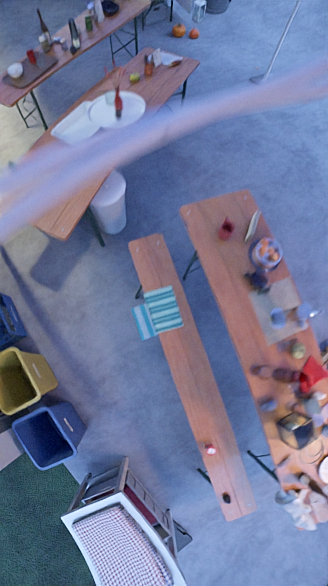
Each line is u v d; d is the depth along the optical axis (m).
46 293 2.284
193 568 1.746
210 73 2.993
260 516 1.850
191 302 2.288
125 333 2.224
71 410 1.976
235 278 1.541
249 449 2.012
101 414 2.072
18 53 3.113
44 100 2.838
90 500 1.605
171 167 2.580
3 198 0.322
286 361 1.439
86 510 1.260
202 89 2.894
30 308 2.252
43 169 0.323
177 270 2.347
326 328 2.252
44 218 1.607
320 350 2.207
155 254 1.880
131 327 2.235
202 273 2.345
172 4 3.124
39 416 1.919
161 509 1.713
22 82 1.938
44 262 2.345
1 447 1.376
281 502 1.298
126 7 2.240
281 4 3.488
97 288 2.301
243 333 1.473
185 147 2.644
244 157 2.637
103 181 1.675
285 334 1.473
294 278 2.351
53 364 2.153
